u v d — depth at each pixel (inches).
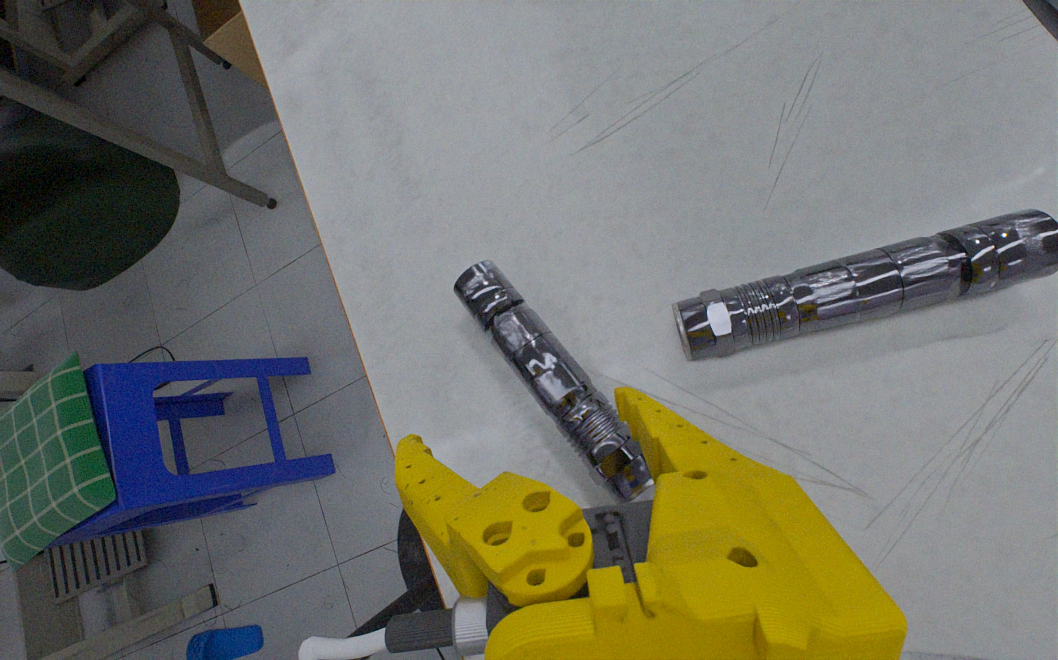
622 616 2.54
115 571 48.16
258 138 53.51
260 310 50.42
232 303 51.80
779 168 7.87
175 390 52.96
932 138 7.24
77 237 50.76
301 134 11.32
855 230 7.42
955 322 6.88
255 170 53.07
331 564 44.04
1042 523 6.32
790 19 8.10
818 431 7.26
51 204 47.65
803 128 7.83
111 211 50.46
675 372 8.01
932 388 6.87
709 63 8.45
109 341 57.39
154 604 50.24
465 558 3.66
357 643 3.77
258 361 42.22
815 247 7.57
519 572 3.03
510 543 3.11
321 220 10.82
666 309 8.18
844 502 7.04
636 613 2.55
